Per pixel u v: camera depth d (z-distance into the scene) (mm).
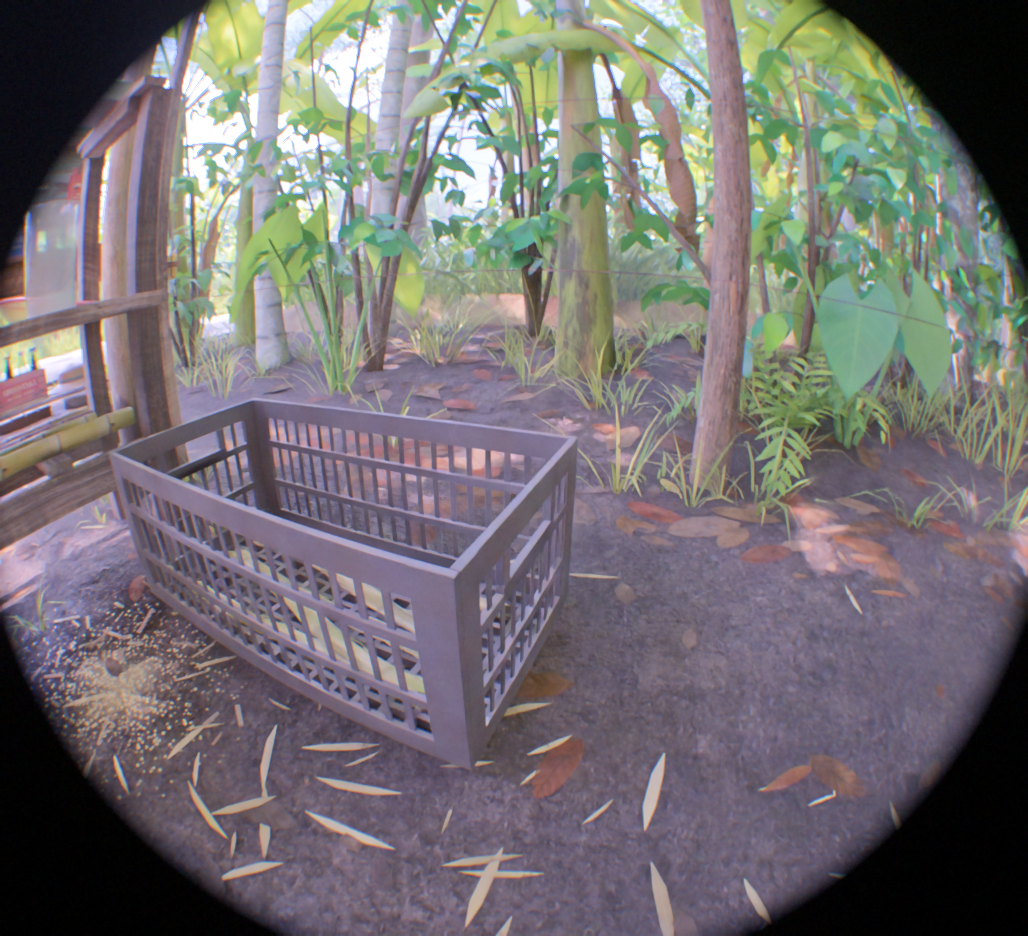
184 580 481
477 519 874
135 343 555
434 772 377
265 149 1713
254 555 387
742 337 896
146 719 356
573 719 446
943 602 525
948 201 1157
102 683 379
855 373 879
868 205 1106
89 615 487
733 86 709
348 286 2212
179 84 690
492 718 408
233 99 1245
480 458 1155
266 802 307
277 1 1371
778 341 1151
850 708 394
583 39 1274
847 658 473
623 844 296
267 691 449
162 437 573
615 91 1664
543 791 358
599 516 886
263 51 1497
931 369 1049
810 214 1066
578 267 1594
